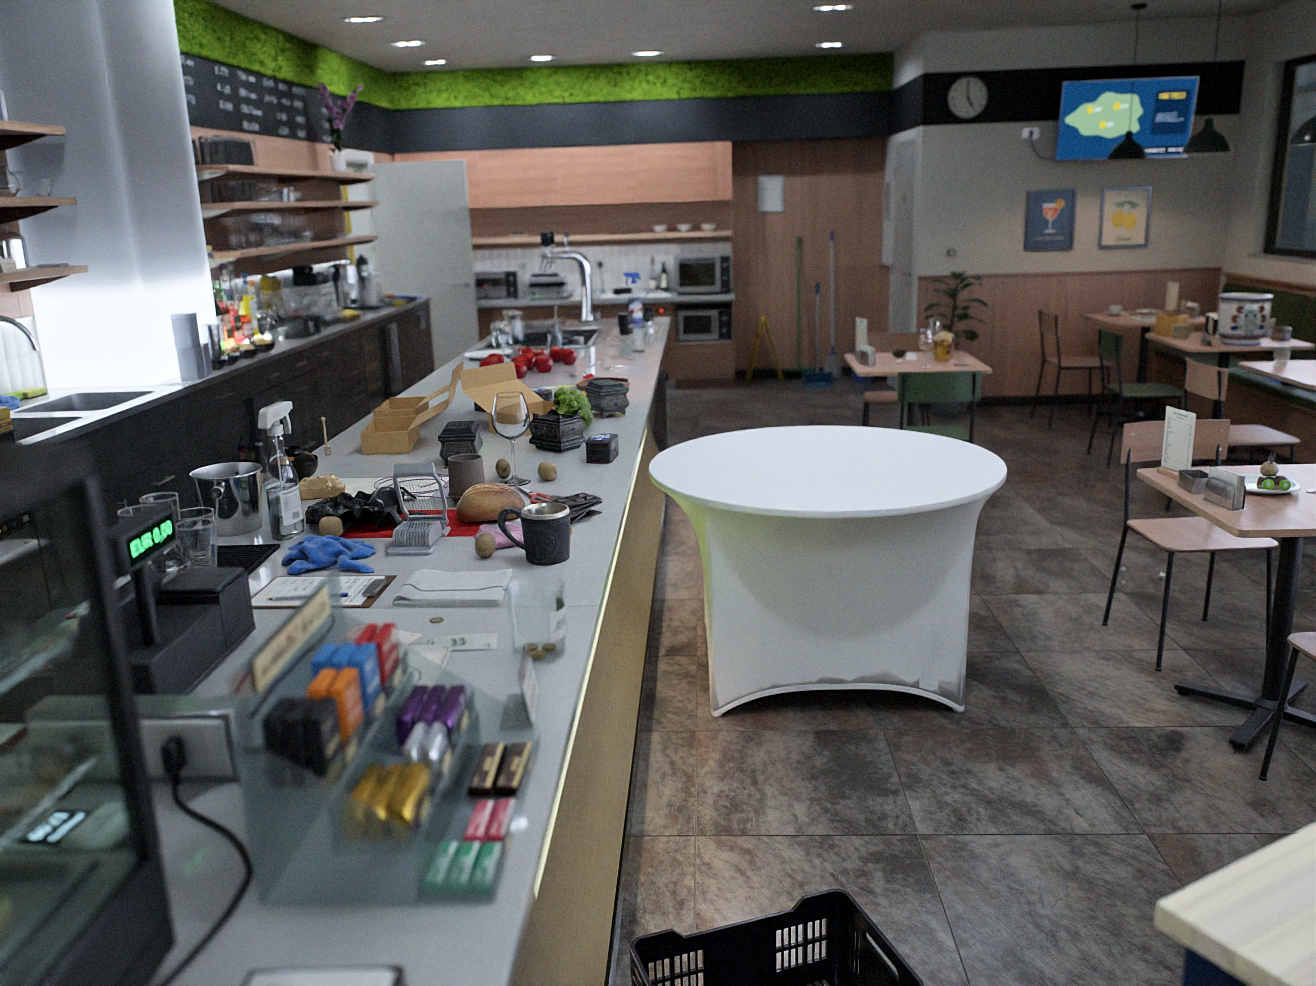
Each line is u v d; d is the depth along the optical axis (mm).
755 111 9365
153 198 4480
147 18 4460
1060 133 7928
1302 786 3090
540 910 2107
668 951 2248
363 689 1216
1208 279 8256
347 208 8189
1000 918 2576
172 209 4639
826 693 3762
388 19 6731
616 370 4448
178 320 4492
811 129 9383
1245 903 1183
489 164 9573
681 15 6950
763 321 9803
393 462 2979
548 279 9608
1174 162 8054
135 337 4408
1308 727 3419
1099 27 7835
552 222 10010
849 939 2350
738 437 4234
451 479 2507
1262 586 4615
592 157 9520
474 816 1212
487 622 1818
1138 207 8140
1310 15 7000
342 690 1141
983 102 7978
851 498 3341
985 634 4212
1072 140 7944
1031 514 5728
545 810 1251
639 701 3523
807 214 9887
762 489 3477
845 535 3340
